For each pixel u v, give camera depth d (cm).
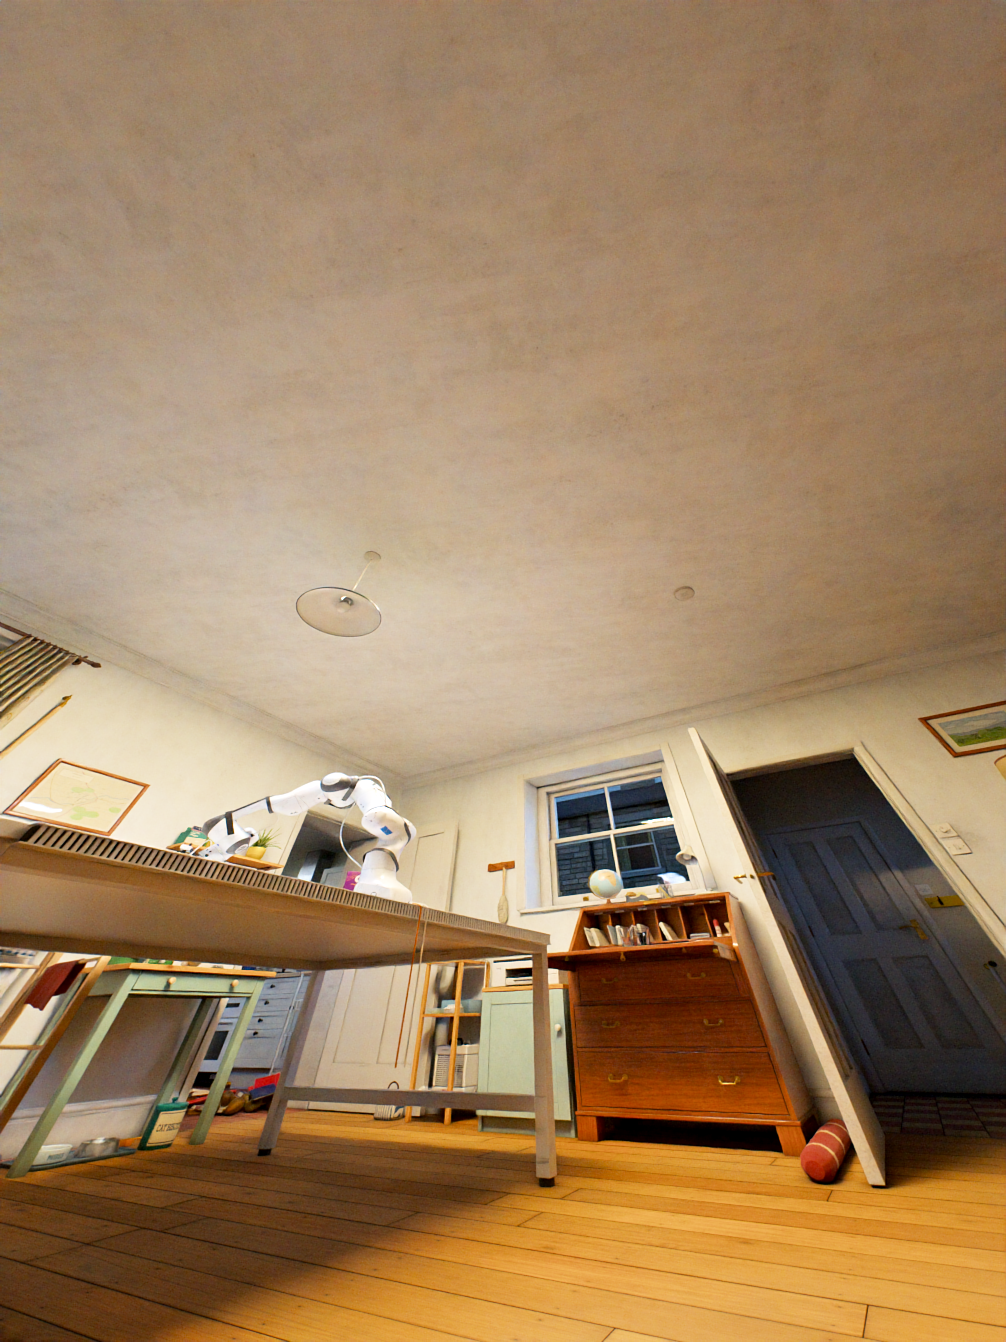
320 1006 321.9
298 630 289.2
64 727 260.8
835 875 383.4
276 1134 183.1
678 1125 208.5
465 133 129.0
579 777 399.9
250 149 130.6
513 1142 189.1
